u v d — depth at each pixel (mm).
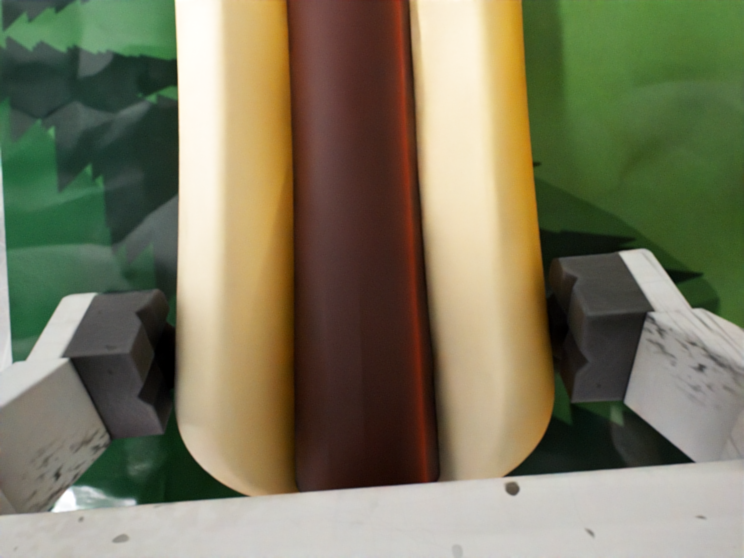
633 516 51
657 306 86
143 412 94
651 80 140
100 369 88
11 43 142
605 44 141
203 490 134
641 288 89
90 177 139
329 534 52
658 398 89
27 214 139
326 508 55
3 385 81
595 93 140
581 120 140
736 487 53
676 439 89
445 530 51
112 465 134
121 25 142
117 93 141
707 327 81
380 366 90
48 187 139
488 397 89
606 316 85
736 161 139
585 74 141
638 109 140
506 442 87
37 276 138
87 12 142
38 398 83
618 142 139
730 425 80
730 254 137
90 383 89
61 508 133
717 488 53
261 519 54
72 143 140
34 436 83
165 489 134
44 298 137
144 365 91
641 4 142
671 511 51
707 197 138
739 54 141
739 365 75
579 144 139
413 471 87
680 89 140
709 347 78
